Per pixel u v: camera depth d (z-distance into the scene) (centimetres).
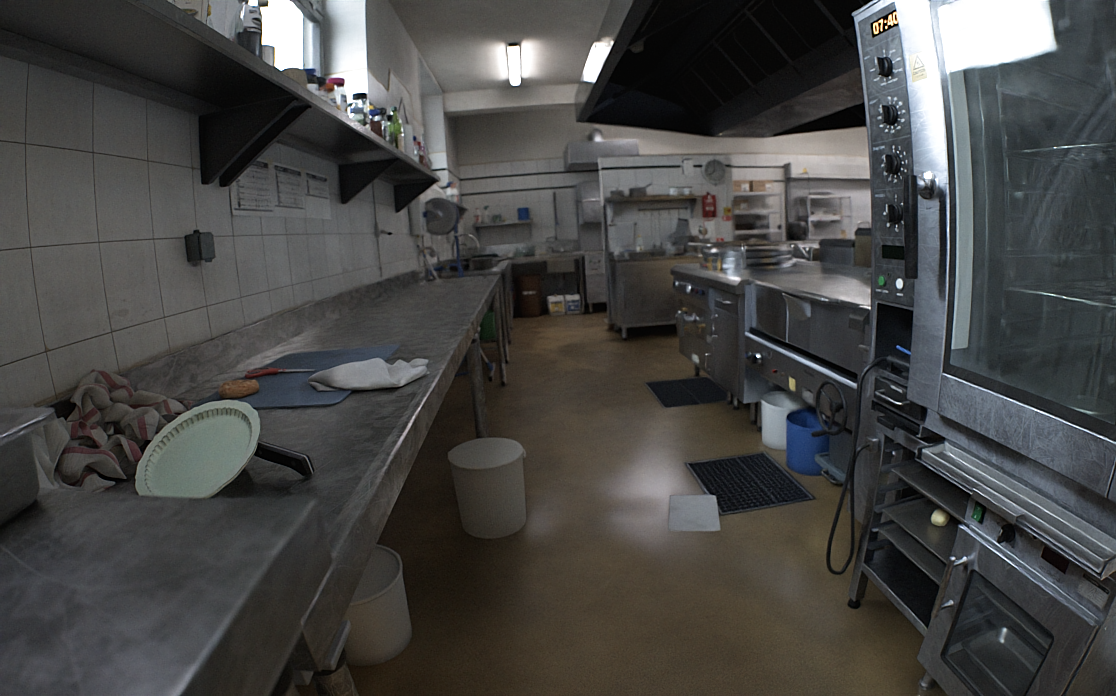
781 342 263.4
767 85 271.4
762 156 788.4
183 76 97.5
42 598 17.2
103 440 66.6
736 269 322.3
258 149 136.6
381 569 140.4
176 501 29.4
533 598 161.7
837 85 230.6
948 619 89.9
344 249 250.5
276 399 99.8
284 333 170.7
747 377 275.1
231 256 143.4
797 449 227.4
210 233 124.1
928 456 94.4
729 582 159.7
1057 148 63.2
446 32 425.8
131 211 96.6
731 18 251.3
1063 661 54.9
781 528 186.8
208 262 130.5
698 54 305.5
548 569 177.6
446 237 601.3
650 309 544.8
